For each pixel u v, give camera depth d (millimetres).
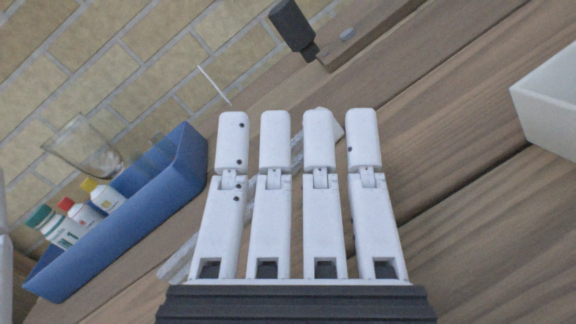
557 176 143
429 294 142
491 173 165
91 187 465
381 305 85
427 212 172
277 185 137
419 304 85
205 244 117
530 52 207
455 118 208
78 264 390
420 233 166
